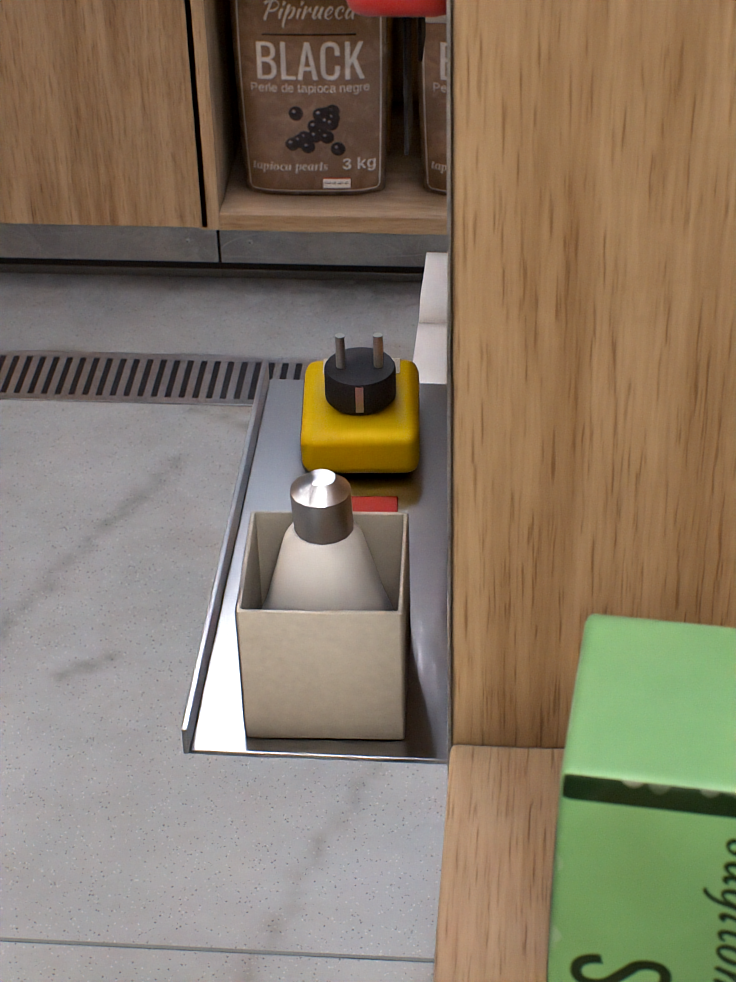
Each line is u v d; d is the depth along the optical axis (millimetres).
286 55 2715
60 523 2473
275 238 2867
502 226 724
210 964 1939
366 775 2130
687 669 593
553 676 843
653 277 731
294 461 1095
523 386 762
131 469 2555
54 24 2653
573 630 828
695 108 692
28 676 2260
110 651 2290
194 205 2791
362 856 2042
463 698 854
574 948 599
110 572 2398
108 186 2785
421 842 2054
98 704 2223
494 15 678
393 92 3032
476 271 735
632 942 593
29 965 1943
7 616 2341
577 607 821
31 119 2735
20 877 2030
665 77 686
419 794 2107
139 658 2279
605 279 733
